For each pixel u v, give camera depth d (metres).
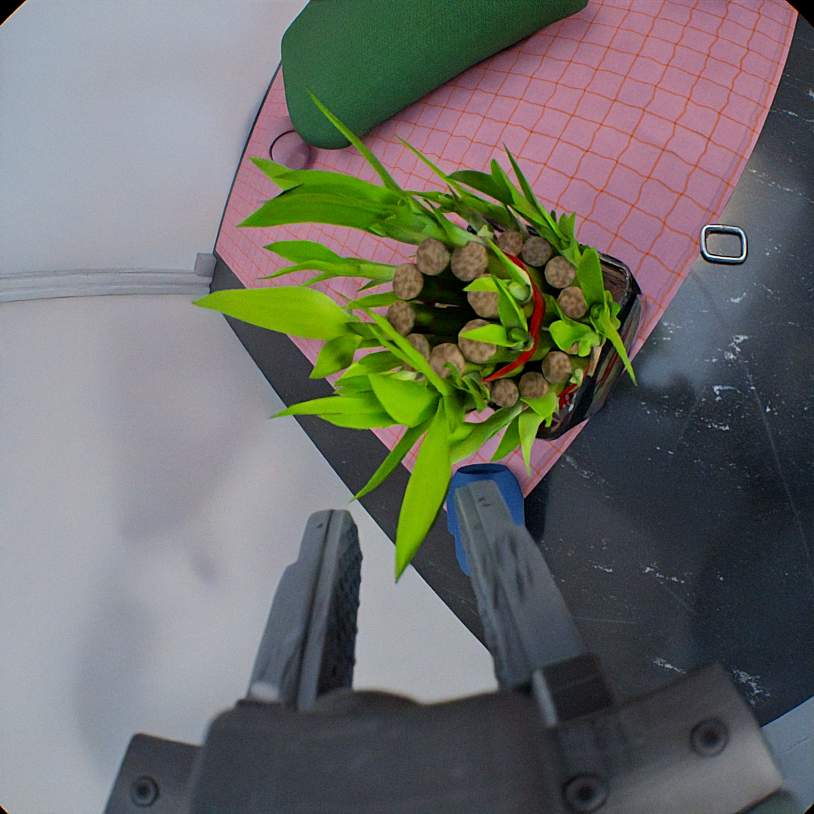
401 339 0.089
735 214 0.170
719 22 0.113
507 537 0.071
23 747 0.098
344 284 0.429
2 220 0.335
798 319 0.154
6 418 0.283
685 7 0.125
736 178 0.161
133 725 0.168
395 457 0.107
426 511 0.085
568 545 0.291
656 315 0.224
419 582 0.403
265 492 0.410
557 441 0.289
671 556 0.232
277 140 0.410
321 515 0.092
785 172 0.133
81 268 0.511
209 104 0.473
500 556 0.067
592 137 0.223
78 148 0.367
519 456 0.313
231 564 0.323
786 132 0.121
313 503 0.430
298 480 0.448
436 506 0.090
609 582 0.268
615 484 0.261
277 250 0.133
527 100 0.248
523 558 0.065
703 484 0.214
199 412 0.457
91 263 0.521
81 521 0.268
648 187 0.207
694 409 0.215
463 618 0.377
